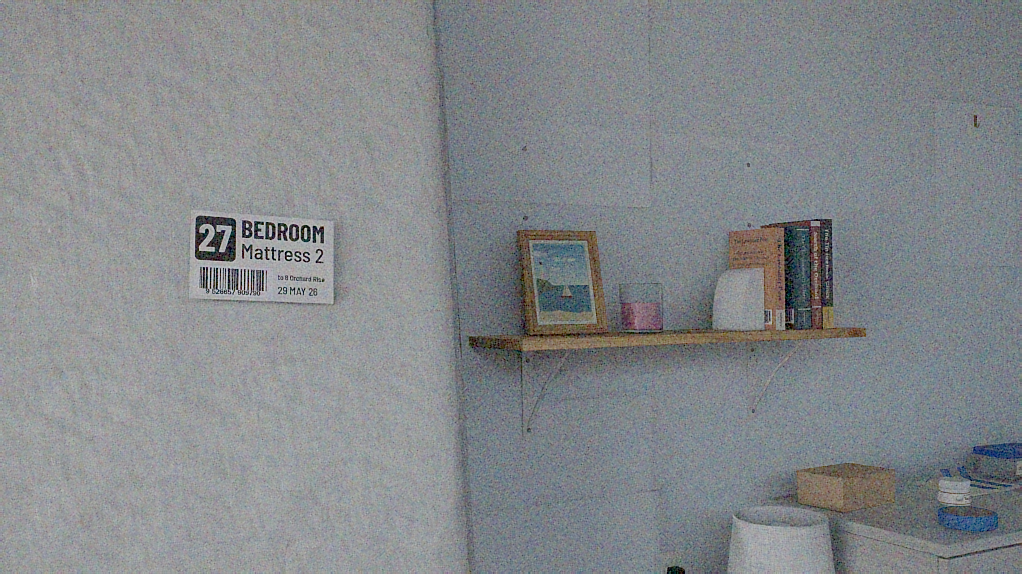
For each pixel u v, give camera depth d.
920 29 2.349
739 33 2.081
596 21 1.907
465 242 1.766
